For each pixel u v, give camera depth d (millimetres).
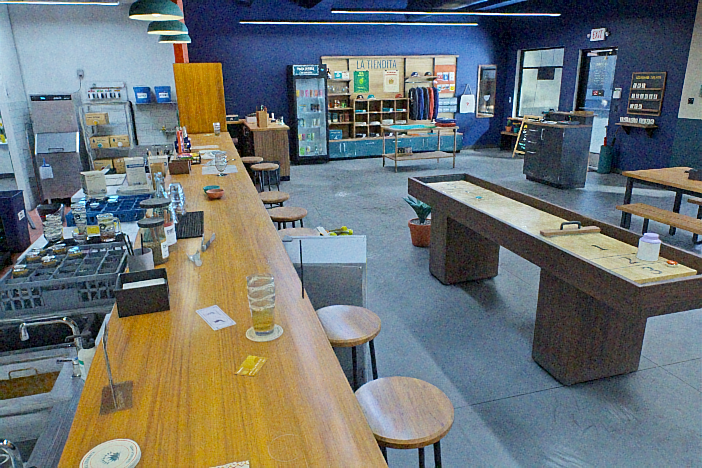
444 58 11307
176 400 1100
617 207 5035
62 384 1705
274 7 10063
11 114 6779
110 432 1004
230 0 9813
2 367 1852
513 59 11496
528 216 3515
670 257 2734
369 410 1540
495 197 4074
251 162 6328
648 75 8042
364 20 9614
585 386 2899
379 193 7777
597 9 8944
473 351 3290
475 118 11955
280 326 1419
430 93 10954
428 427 1460
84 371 1426
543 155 8003
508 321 3678
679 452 2384
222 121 6599
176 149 4846
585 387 2890
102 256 2703
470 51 11440
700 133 7305
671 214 4688
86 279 2242
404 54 11049
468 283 4361
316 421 1024
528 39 10900
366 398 1597
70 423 1302
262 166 5855
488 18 11330
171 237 2042
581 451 2403
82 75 7481
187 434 994
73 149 7097
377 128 11257
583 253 2776
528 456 2379
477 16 11247
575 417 2641
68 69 7440
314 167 10142
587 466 2311
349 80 10762
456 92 11635
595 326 2808
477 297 4084
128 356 1280
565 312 2806
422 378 3008
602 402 2756
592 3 9043
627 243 3013
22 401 1619
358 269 2510
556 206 3607
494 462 2346
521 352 3266
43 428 1489
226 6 9825
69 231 3139
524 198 3971
